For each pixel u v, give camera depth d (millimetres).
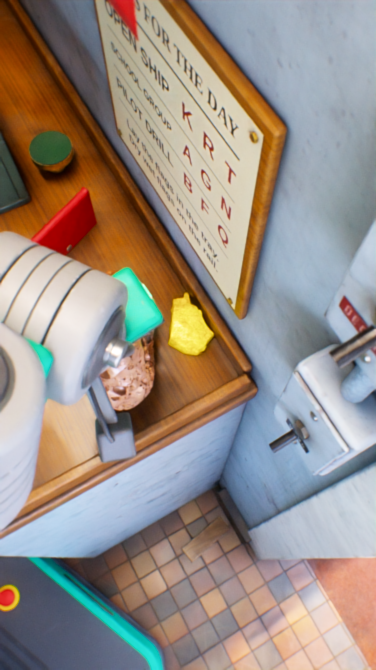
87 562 1435
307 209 334
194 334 637
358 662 1352
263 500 977
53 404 624
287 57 279
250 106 316
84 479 584
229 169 386
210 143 394
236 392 609
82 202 657
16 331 256
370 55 226
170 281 685
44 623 1155
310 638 1371
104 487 710
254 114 316
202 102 373
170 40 373
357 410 360
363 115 247
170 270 691
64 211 642
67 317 257
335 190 297
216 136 379
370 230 212
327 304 371
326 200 310
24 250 273
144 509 1121
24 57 829
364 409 361
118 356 283
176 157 478
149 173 585
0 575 1190
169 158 497
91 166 752
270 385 589
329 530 621
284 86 294
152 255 699
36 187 738
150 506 1131
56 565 1265
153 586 1414
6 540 673
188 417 591
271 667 1347
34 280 261
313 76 267
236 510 1382
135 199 692
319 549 714
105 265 693
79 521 833
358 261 230
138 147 575
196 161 438
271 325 495
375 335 226
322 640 1369
